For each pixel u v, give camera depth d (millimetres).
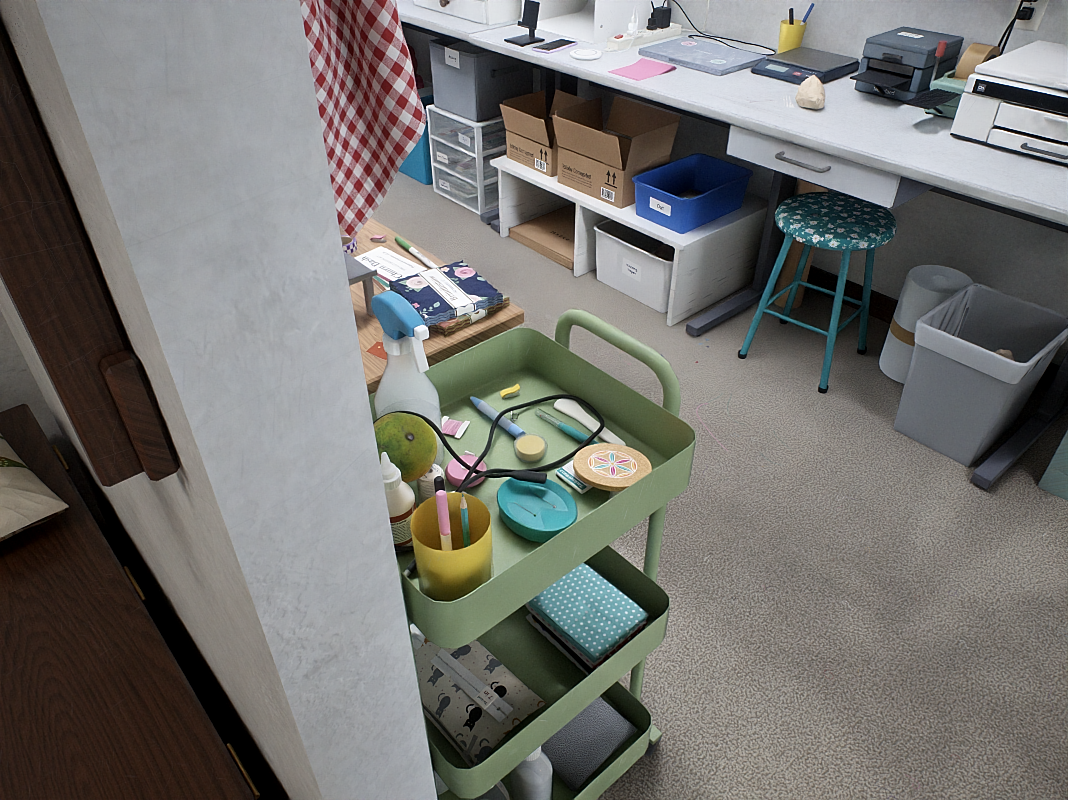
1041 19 1911
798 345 2449
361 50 436
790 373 2332
